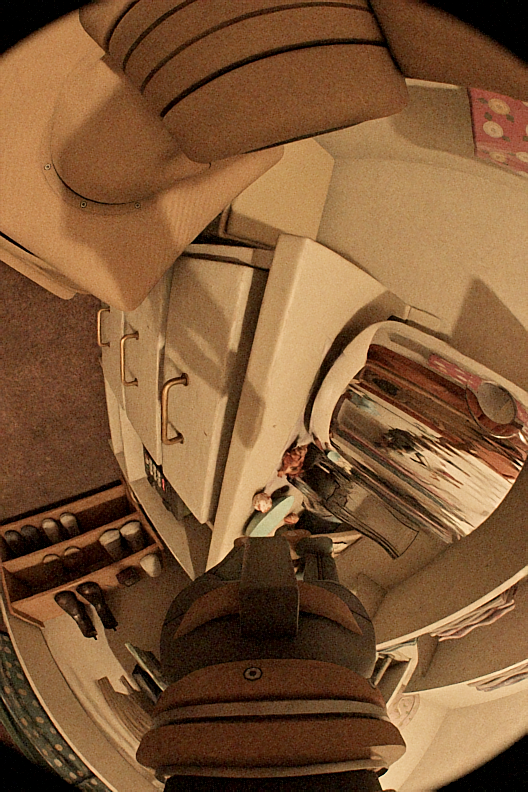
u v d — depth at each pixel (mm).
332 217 530
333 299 208
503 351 338
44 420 750
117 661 566
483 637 263
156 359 363
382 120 234
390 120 225
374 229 468
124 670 539
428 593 382
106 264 154
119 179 78
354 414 213
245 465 248
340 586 74
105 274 159
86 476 1015
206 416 289
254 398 216
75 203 106
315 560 111
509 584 175
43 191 85
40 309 579
